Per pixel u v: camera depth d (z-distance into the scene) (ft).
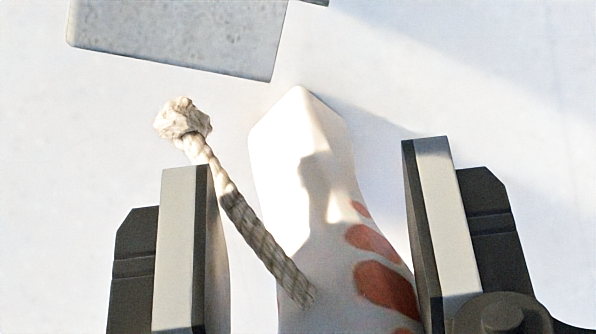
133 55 0.538
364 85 0.758
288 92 0.751
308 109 0.731
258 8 0.531
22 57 0.729
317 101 0.747
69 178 0.774
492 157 0.792
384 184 0.796
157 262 0.551
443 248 0.547
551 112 0.778
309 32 0.737
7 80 0.736
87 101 0.748
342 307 0.603
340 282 0.614
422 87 0.762
